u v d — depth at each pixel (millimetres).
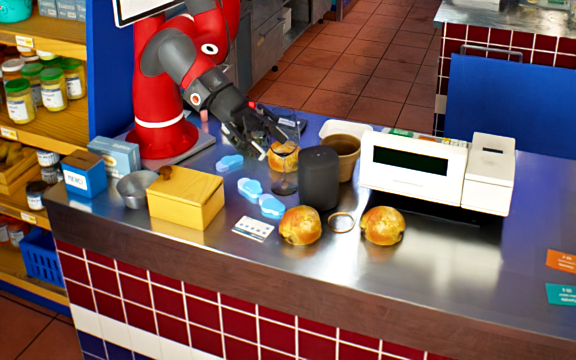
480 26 2623
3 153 2130
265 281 1269
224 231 1332
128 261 1405
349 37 4681
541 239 1315
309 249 1284
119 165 1492
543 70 2516
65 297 1981
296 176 1539
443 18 2712
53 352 1920
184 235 1315
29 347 1931
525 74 2548
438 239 1318
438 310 1126
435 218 1387
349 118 3500
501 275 1212
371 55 4362
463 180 1321
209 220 1353
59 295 1990
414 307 1142
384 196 1466
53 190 1448
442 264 1244
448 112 2727
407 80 3983
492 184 1300
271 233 1331
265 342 1346
